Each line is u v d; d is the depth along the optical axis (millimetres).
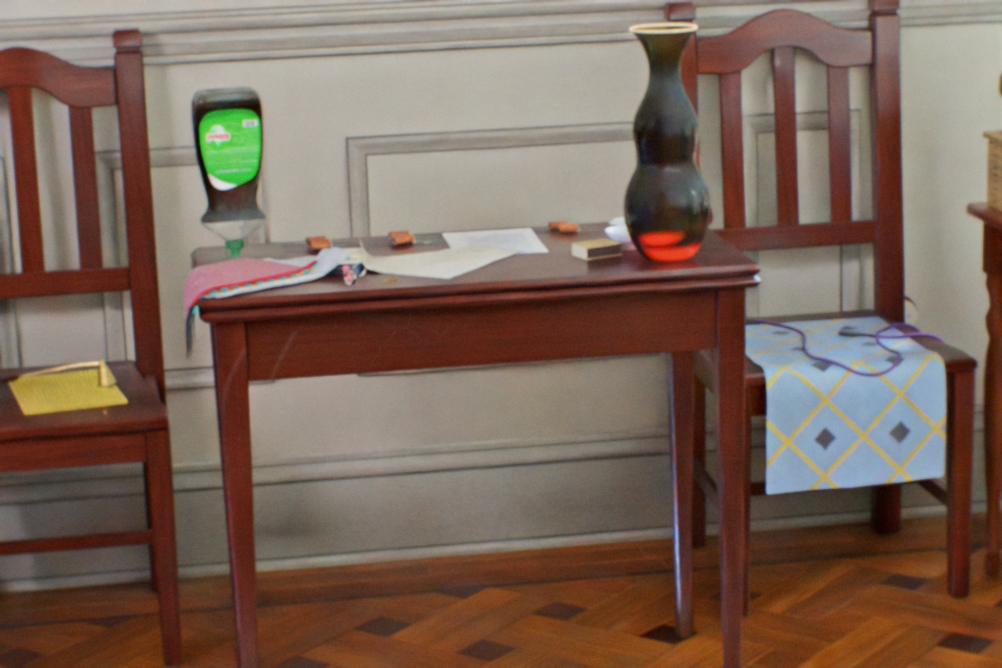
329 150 4387
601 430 4595
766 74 4485
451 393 4530
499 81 4408
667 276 3554
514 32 4376
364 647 4104
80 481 4444
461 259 3681
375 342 3540
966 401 4153
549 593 4344
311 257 3738
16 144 4218
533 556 4554
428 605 4303
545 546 4597
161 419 3927
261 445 4495
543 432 4577
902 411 4109
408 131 4402
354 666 4018
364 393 4503
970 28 4527
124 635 4202
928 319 4648
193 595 4398
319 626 4214
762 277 4575
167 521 3978
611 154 4473
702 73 4385
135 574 4483
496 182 4450
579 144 4459
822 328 4383
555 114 4439
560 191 4474
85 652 4126
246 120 3709
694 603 4266
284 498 4505
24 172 4227
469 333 3560
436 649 4083
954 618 4147
